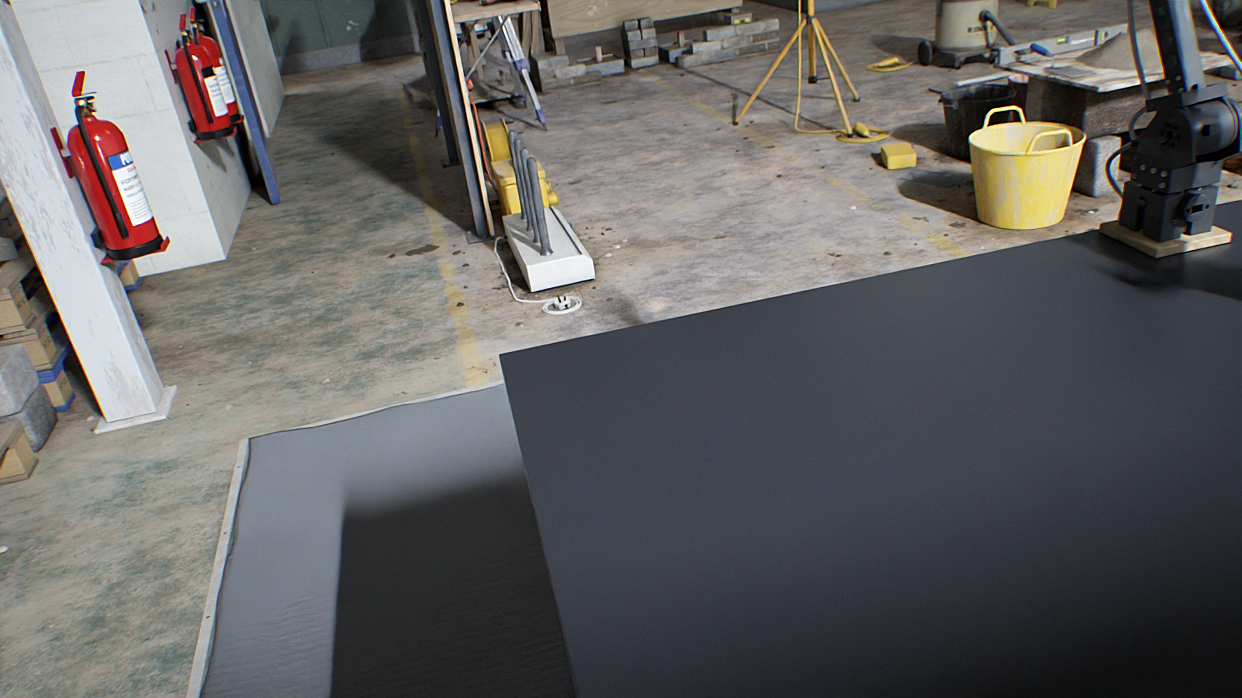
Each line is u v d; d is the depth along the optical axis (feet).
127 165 8.558
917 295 4.239
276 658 6.132
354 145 19.176
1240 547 2.587
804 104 17.452
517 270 11.803
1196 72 4.075
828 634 2.498
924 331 3.929
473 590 6.485
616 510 3.102
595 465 3.353
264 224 15.005
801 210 12.426
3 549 7.680
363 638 6.198
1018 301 4.062
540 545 6.831
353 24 28.931
